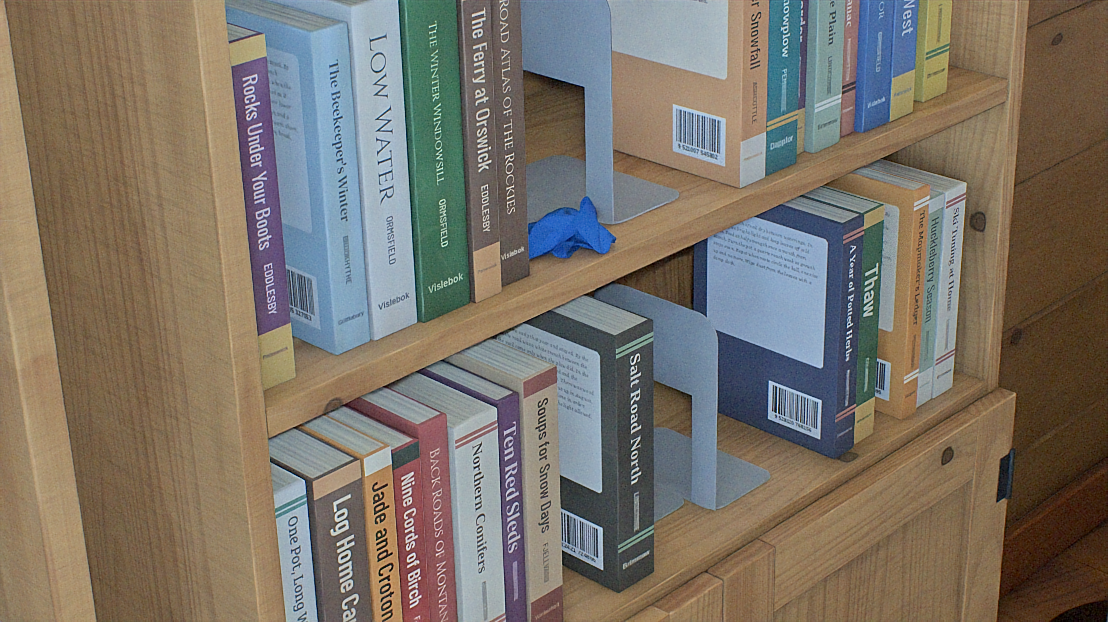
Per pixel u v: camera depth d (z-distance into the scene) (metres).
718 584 1.429
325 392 1.112
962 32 1.587
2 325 0.891
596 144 1.294
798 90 1.385
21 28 1.096
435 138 1.140
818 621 1.567
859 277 1.517
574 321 1.337
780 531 1.491
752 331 1.585
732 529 1.475
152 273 1.081
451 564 1.264
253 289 1.074
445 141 1.147
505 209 1.204
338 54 1.076
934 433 1.625
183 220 1.040
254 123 1.042
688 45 1.356
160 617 1.211
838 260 1.495
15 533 0.955
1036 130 2.205
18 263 0.878
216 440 1.091
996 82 1.562
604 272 1.264
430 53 1.117
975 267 1.654
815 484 1.532
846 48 1.426
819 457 1.571
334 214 1.107
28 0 1.080
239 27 1.040
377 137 1.112
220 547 1.128
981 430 1.660
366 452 1.176
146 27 1.005
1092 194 2.350
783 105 1.377
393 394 1.244
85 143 1.087
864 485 1.551
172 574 1.181
